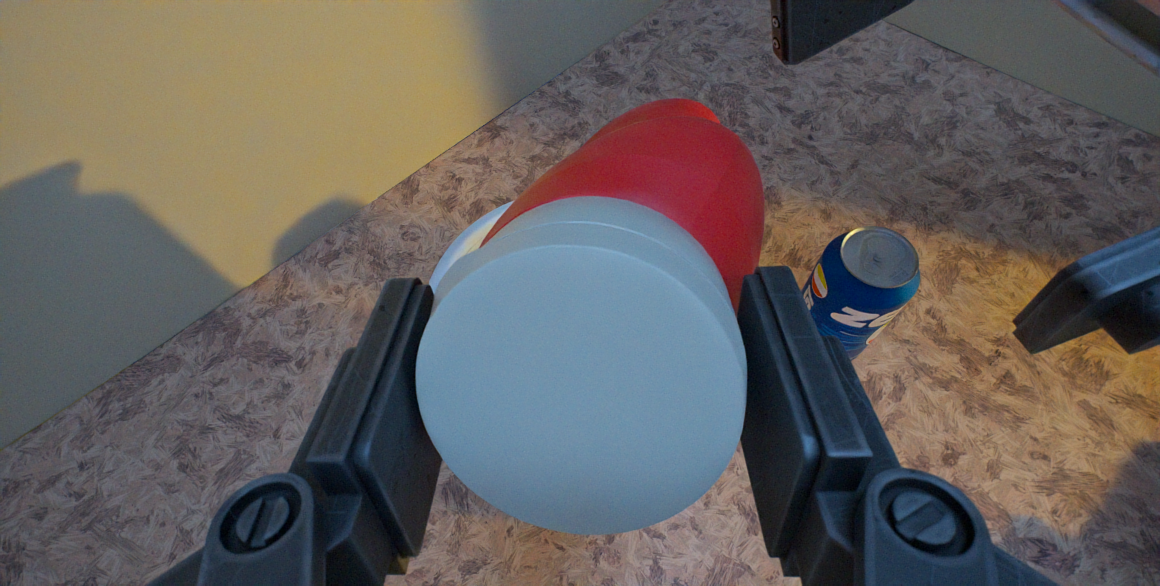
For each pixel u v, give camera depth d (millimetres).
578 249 79
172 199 444
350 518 75
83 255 426
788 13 147
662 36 687
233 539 70
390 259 550
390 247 557
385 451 80
